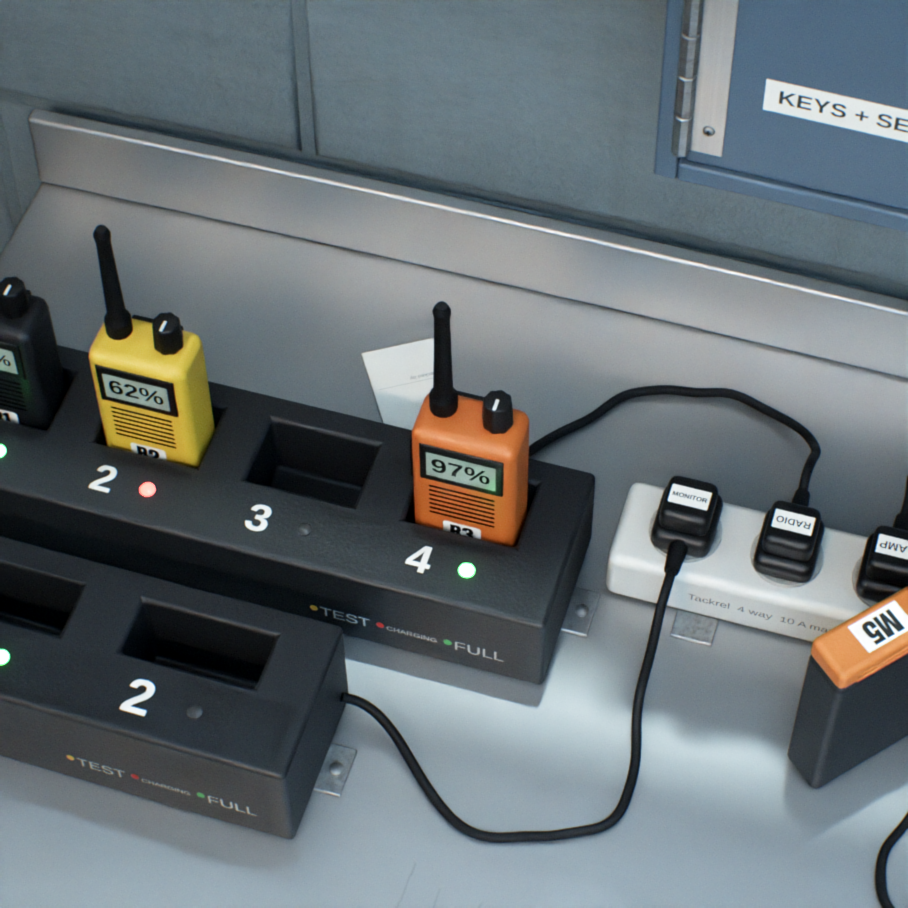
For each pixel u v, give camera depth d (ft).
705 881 3.942
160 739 3.849
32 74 4.806
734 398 4.547
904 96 3.401
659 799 4.037
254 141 4.786
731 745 4.100
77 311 4.702
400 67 4.469
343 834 4.001
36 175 5.081
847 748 3.967
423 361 4.606
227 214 4.814
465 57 4.396
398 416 4.526
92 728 3.875
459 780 4.063
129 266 4.773
